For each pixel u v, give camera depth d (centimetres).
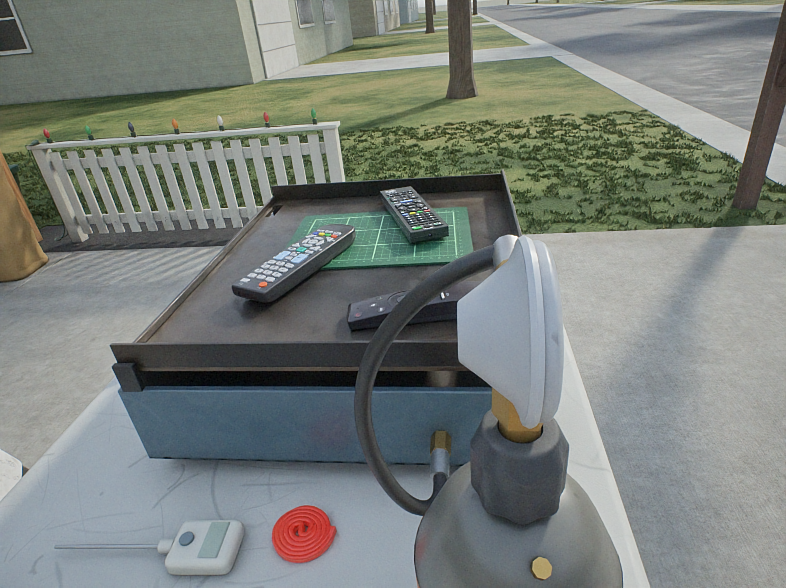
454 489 23.5
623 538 40.6
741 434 140.8
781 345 172.7
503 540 20.6
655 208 289.2
